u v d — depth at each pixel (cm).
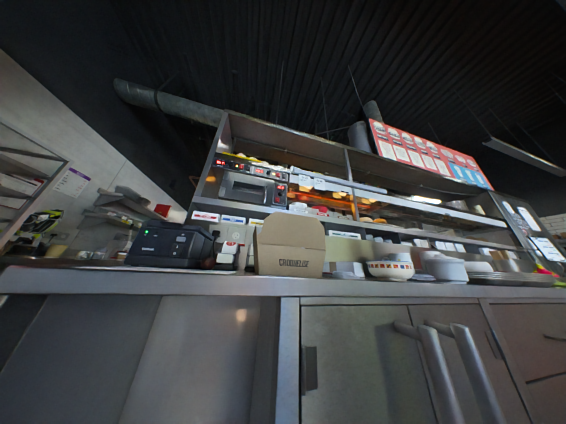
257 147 111.9
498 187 291.4
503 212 140.1
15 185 109.3
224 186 68.8
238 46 180.0
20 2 102.1
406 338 27.4
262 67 200.3
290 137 101.7
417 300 31.4
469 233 158.9
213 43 181.1
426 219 133.2
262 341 37.8
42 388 20.3
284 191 77.5
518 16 149.4
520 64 183.6
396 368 24.9
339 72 201.0
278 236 29.2
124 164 195.4
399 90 215.9
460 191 153.8
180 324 45.3
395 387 23.7
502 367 30.9
